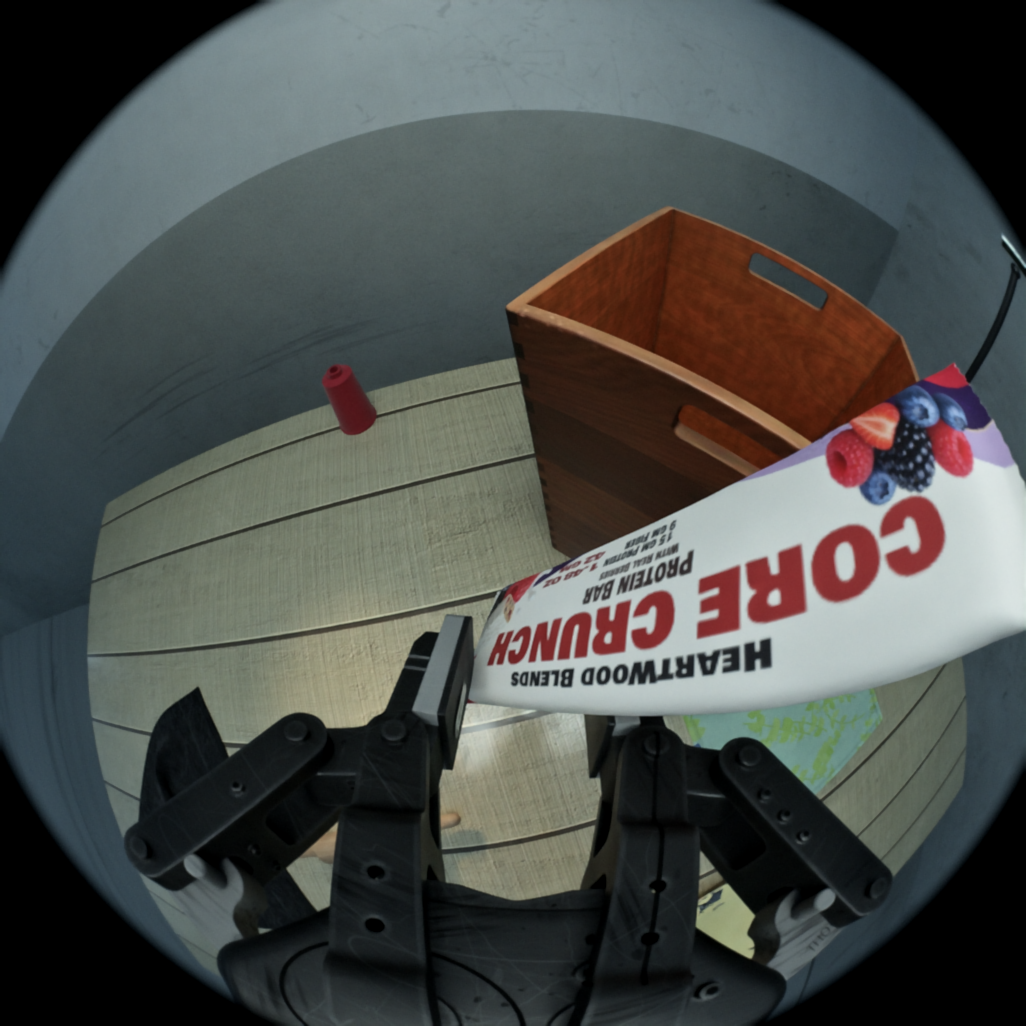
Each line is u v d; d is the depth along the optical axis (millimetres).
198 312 521
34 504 496
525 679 82
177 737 327
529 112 403
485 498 510
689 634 51
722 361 389
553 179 547
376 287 668
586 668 67
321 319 683
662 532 72
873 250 684
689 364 421
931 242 414
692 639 50
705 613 50
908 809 196
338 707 383
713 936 188
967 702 520
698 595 53
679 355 421
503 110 392
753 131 404
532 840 308
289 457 558
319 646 418
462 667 87
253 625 427
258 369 718
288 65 158
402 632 428
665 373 157
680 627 53
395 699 74
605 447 235
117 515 523
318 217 485
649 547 72
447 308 770
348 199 478
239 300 554
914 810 186
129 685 355
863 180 422
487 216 598
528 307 180
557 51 272
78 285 235
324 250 551
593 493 295
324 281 610
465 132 423
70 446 513
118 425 599
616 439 221
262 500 521
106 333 393
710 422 462
